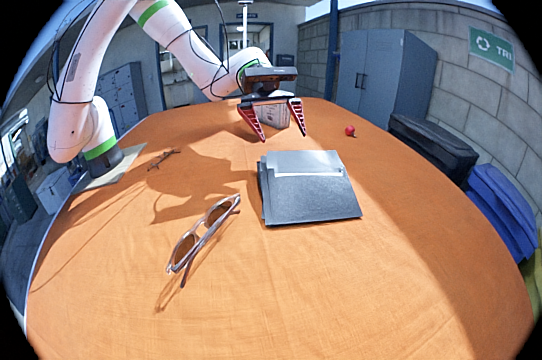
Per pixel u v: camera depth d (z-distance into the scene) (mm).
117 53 1639
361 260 236
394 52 717
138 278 193
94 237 229
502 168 456
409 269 215
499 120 393
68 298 116
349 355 136
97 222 259
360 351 137
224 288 203
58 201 1176
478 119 564
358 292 198
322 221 295
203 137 574
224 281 210
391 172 430
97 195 327
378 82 953
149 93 2472
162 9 220
